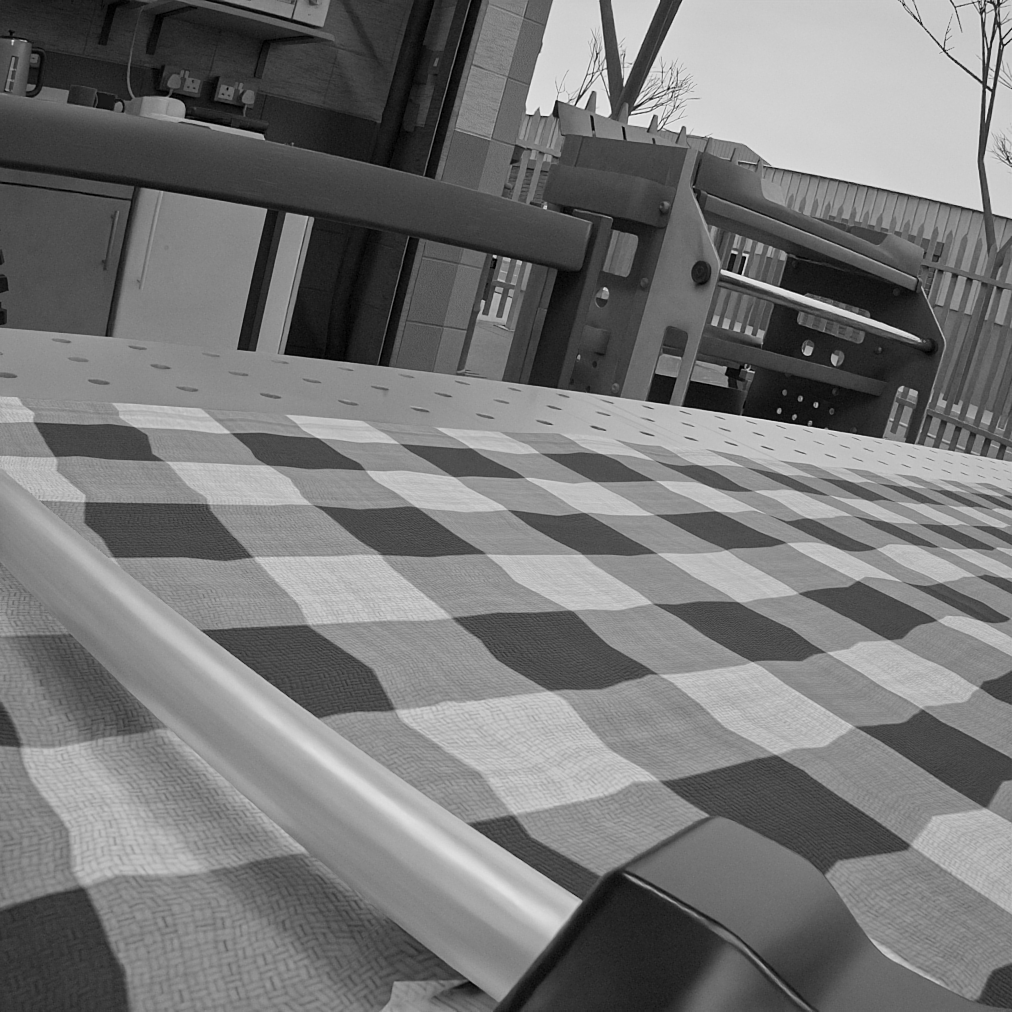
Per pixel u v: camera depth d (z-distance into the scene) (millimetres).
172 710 86
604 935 51
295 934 76
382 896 69
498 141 3243
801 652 177
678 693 147
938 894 105
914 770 138
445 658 139
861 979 50
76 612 99
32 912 70
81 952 68
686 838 58
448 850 68
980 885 109
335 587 154
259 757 78
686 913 50
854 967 51
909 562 267
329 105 3361
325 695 121
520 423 326
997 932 99
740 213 1485
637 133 1836
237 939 74
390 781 75
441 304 3371
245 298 2860
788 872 56
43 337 282
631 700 141
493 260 4423
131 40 2868
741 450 391
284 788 76
